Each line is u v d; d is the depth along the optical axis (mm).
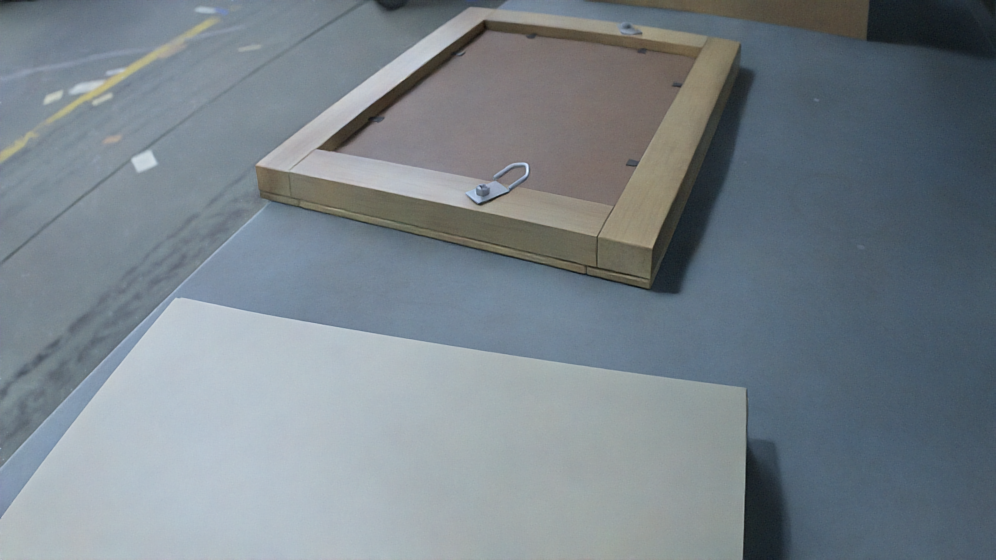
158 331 349
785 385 334
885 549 257
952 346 343
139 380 321
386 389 313
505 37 679
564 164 480
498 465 278
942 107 579
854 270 400
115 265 978
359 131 536
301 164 482
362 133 533
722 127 548
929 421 306
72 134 1383
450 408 302
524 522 257
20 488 297
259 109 1372
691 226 443
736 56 609
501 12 713
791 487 287
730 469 268
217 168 1189
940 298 374
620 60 622
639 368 350
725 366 347
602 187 455
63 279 958
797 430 311
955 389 319
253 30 1788
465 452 284
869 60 664
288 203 487
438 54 632
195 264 967
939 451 291
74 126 1417
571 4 802
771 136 535
